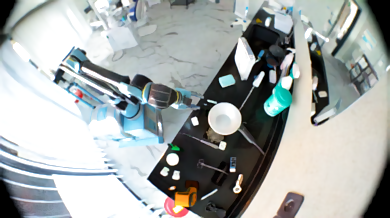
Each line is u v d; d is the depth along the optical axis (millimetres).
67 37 2144
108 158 1487
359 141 69
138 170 1389
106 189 1299
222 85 735
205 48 2153
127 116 965
